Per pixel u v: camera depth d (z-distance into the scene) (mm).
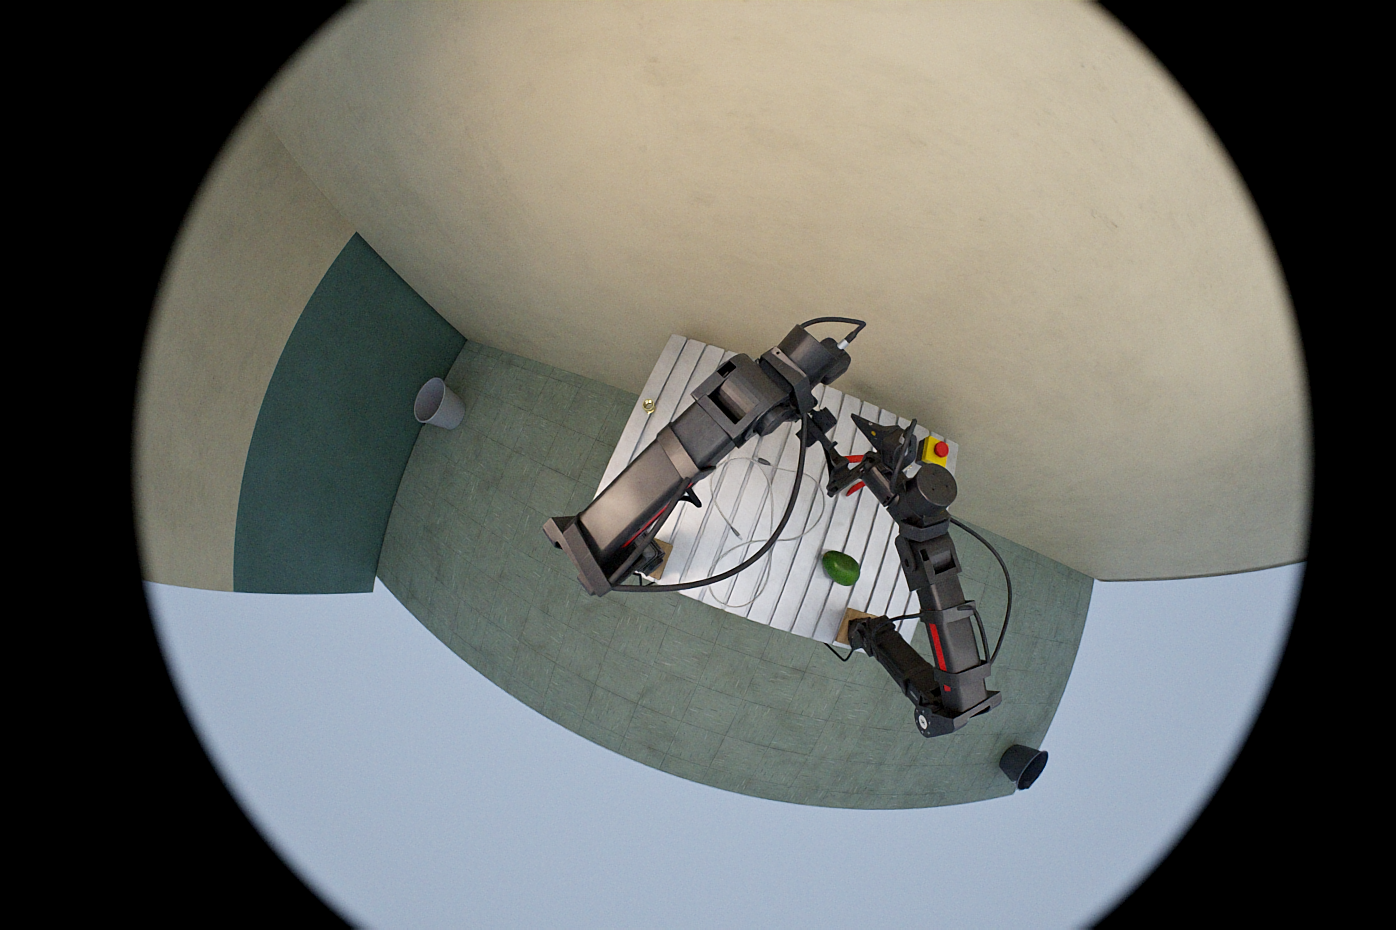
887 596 729
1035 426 631
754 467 803
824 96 243
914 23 96
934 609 354
